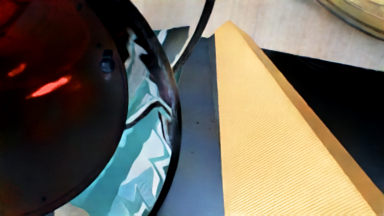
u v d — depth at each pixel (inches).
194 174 37.41
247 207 2.79
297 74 48.62
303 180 2.62
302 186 2.61
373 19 16.73
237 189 2.90
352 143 42.29
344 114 45.02
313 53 17.93
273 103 3.04
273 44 17.93
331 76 49.13
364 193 2.44
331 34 17.51
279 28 17.62
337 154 2.72
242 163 2.97
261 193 2.77
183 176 37.12
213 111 42.96
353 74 43.36
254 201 2.77
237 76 3.39
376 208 2.38
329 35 17.54
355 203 2.36
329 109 45.27
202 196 35.97
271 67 3.43
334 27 17.38
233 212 2.84
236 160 3.02
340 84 48.34
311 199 2.53
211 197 36.01
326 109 45.21
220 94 3.42
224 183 2.99
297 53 18.01
